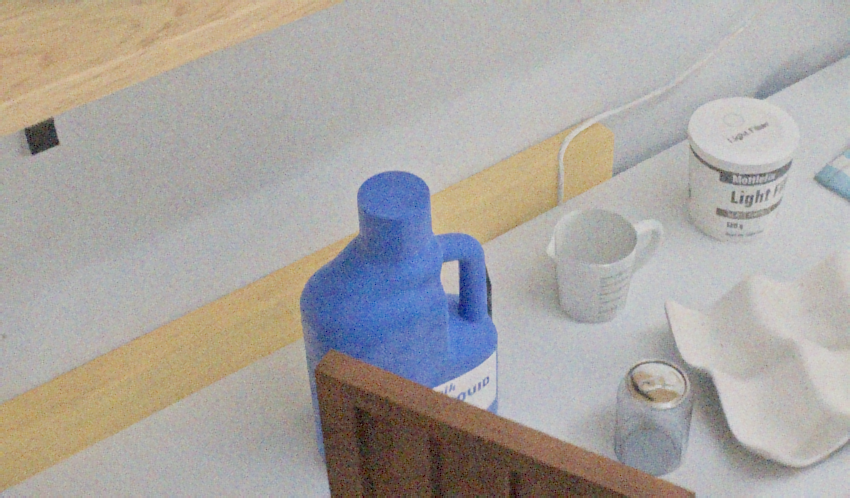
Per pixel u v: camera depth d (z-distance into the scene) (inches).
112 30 32.45
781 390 47.39
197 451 47.54
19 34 32.44
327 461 34.80
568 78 55.85
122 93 42.98
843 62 64.47
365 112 49.86
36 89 30.66
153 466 47.09
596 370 49.88
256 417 48.65
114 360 47.86
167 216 46.73
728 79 62.83
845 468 46.10
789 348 47.60
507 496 31.81
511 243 55.36
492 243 55.40
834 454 46.57
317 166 49.81
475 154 54.80
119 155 44.16
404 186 41.11
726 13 60.08
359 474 34.49
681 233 55.51
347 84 48.60
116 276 46.75
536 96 55.22
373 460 34.44
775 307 50.30
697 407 48.37
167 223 46.90
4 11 33.26
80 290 46.11
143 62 31.94
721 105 54.75
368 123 50.25
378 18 47.85
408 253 40.98
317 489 46.11
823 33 65.66
